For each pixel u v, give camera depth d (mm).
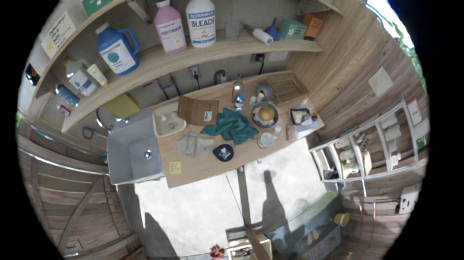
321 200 1354
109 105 482
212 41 472
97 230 567
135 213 1269
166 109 808
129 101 538
